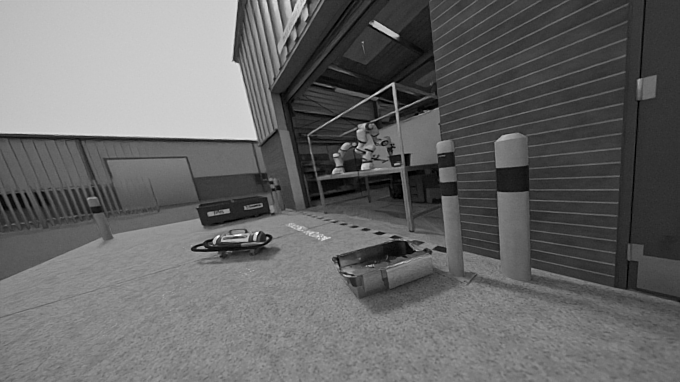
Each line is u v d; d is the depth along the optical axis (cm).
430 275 103.4
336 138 603.5
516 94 89.3
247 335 76.0
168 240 250.3
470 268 105.9
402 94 801.0
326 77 589.3
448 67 109.1
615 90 68.6
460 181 118.3
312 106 560.5
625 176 71.5
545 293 80.7
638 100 66.0
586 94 73.8
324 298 93.9
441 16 106.0
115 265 176.1
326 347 66.7
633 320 63.9
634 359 52.4
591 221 80.2
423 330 69.2
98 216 292.2
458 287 90.9
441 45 109.3
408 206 172.0
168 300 107.6
